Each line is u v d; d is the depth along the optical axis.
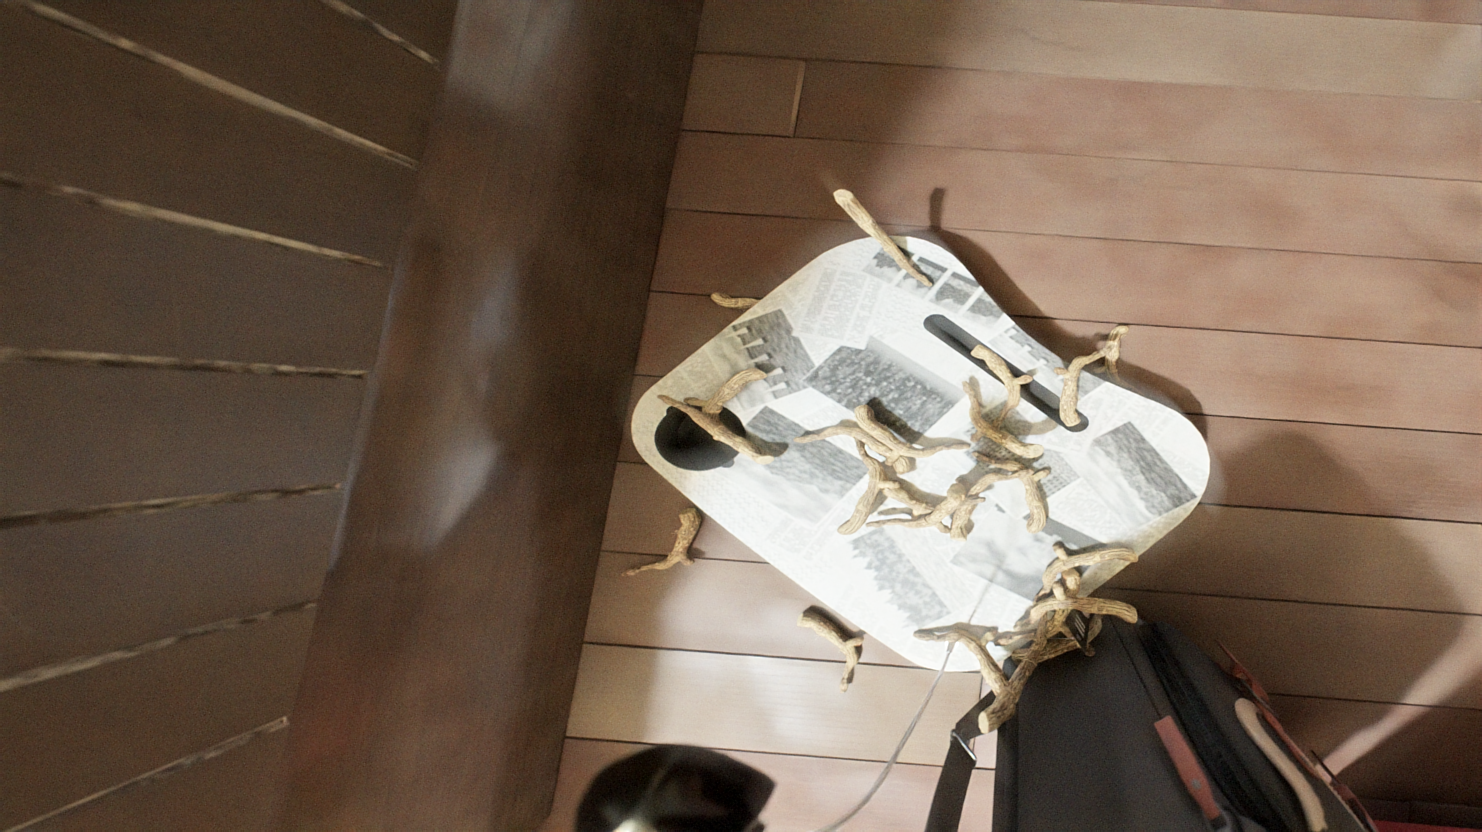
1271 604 0.388
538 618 0.347
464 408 0.285
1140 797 0.194
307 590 0.232
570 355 0.346
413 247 0.256
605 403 0.380
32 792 0.171
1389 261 0.410
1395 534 0.393
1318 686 0.383
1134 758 0.214
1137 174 0.417
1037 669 0.323
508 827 0.344
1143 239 0.413
